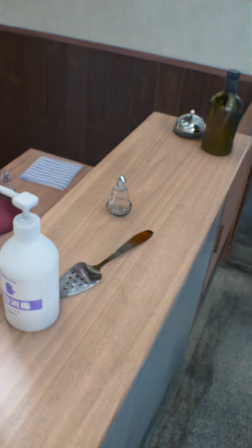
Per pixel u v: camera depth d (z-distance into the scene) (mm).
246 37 1787
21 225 538
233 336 1974
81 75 2200
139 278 721
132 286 705
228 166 1047
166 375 1346
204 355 1880
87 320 643
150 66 2027
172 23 1882
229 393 1738
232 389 1754
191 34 1874
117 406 539
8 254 557
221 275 2292
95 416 524
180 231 830
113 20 1983
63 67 2218
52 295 597
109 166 1002
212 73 1920
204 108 2026
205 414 1658
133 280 716
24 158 1461
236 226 2237
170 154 1071
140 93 2120
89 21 2032
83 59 2149
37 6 2098
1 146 2682
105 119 2278
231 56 1853
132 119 2213
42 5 2085
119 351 603
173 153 1076
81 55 2142
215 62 1895
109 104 2222
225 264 2364
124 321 647
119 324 641
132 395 827
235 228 2246
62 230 805
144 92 2109
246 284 2252
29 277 554
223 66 1889
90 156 2442
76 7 2021
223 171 1025
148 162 1031
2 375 558
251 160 1965
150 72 2043
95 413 527
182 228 838
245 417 1658
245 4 1722
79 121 2351
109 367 581
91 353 597
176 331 1198
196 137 1142
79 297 677
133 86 2116
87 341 612
